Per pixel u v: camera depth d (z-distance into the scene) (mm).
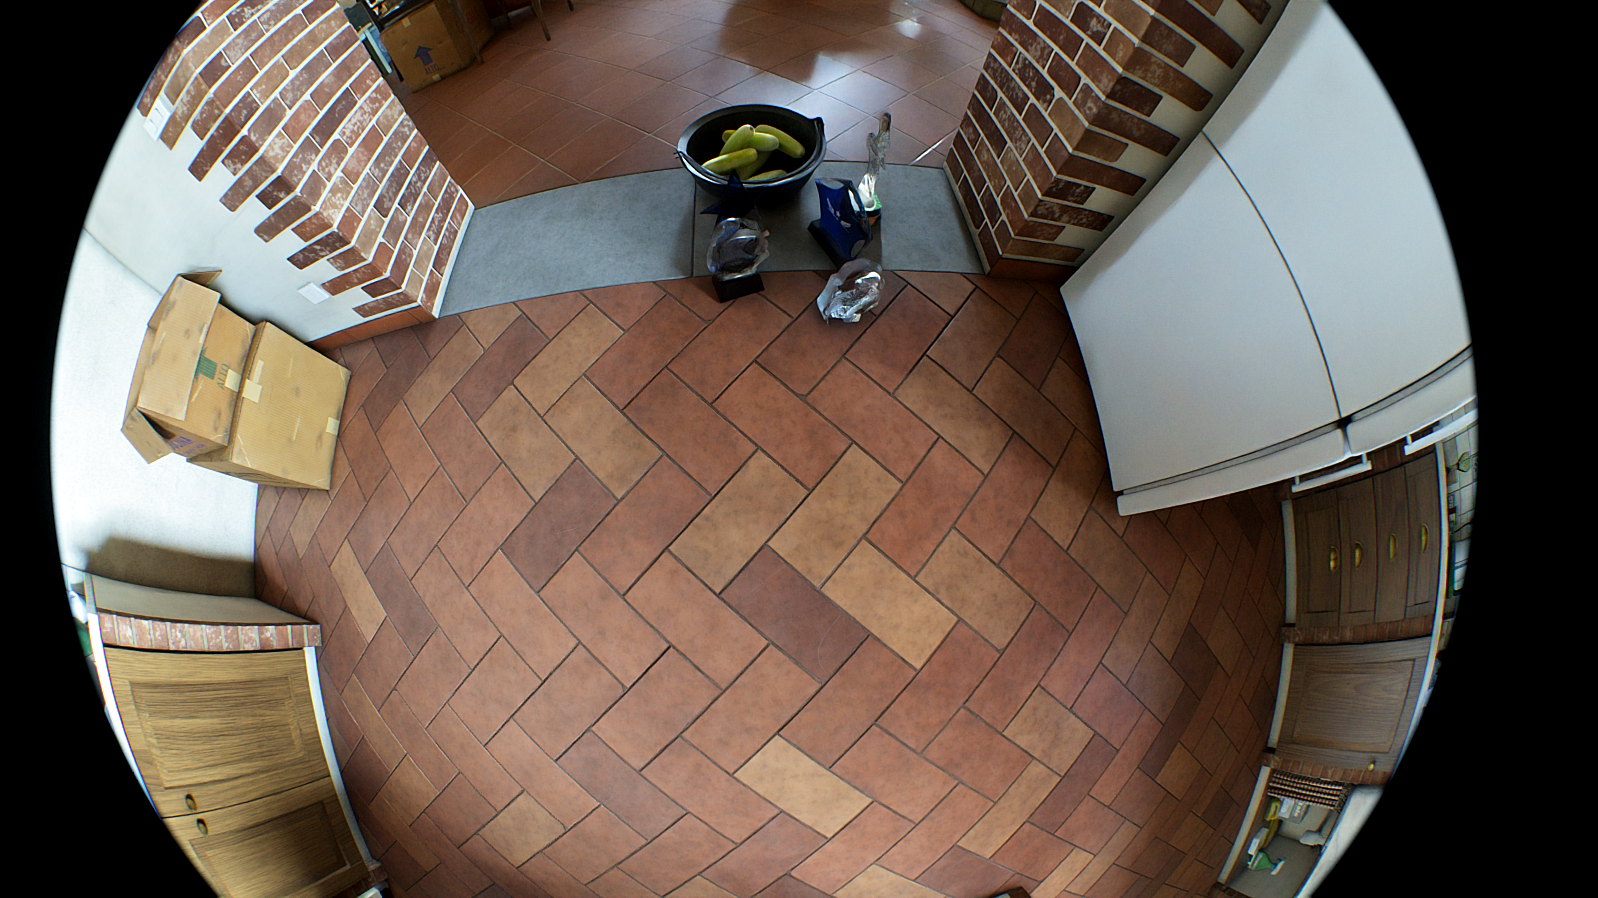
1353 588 376
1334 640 407
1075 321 951
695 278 1033
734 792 722
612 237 1076
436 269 987
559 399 953
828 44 1403
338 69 383
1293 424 334
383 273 771
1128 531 858
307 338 910
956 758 733
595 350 983
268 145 295
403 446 921
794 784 728
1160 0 201
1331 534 538
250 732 340
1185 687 723
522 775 712
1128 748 694
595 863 649
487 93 1385
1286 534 804
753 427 931
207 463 515
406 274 859
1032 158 717
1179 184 492
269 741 393
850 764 739
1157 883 475
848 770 735
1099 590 822
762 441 923
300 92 311
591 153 1185
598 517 880
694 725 766
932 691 779
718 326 996
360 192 620
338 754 653
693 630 820
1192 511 864
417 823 624
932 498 889
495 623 812
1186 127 422
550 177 1159
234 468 580
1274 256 318
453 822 645
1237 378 461
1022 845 640
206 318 381
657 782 726
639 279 1035
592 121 1242
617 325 1002
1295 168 199
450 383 966
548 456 915
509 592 833
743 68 1326
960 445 920
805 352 977
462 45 1393
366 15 1406
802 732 761
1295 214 240
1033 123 670
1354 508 436
